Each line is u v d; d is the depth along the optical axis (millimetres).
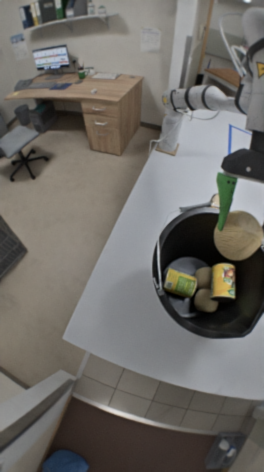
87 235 1728
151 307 642
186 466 846
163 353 576
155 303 648
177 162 921
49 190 1949
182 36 1017
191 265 686
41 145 2283
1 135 2067
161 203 815
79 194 1918
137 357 572
